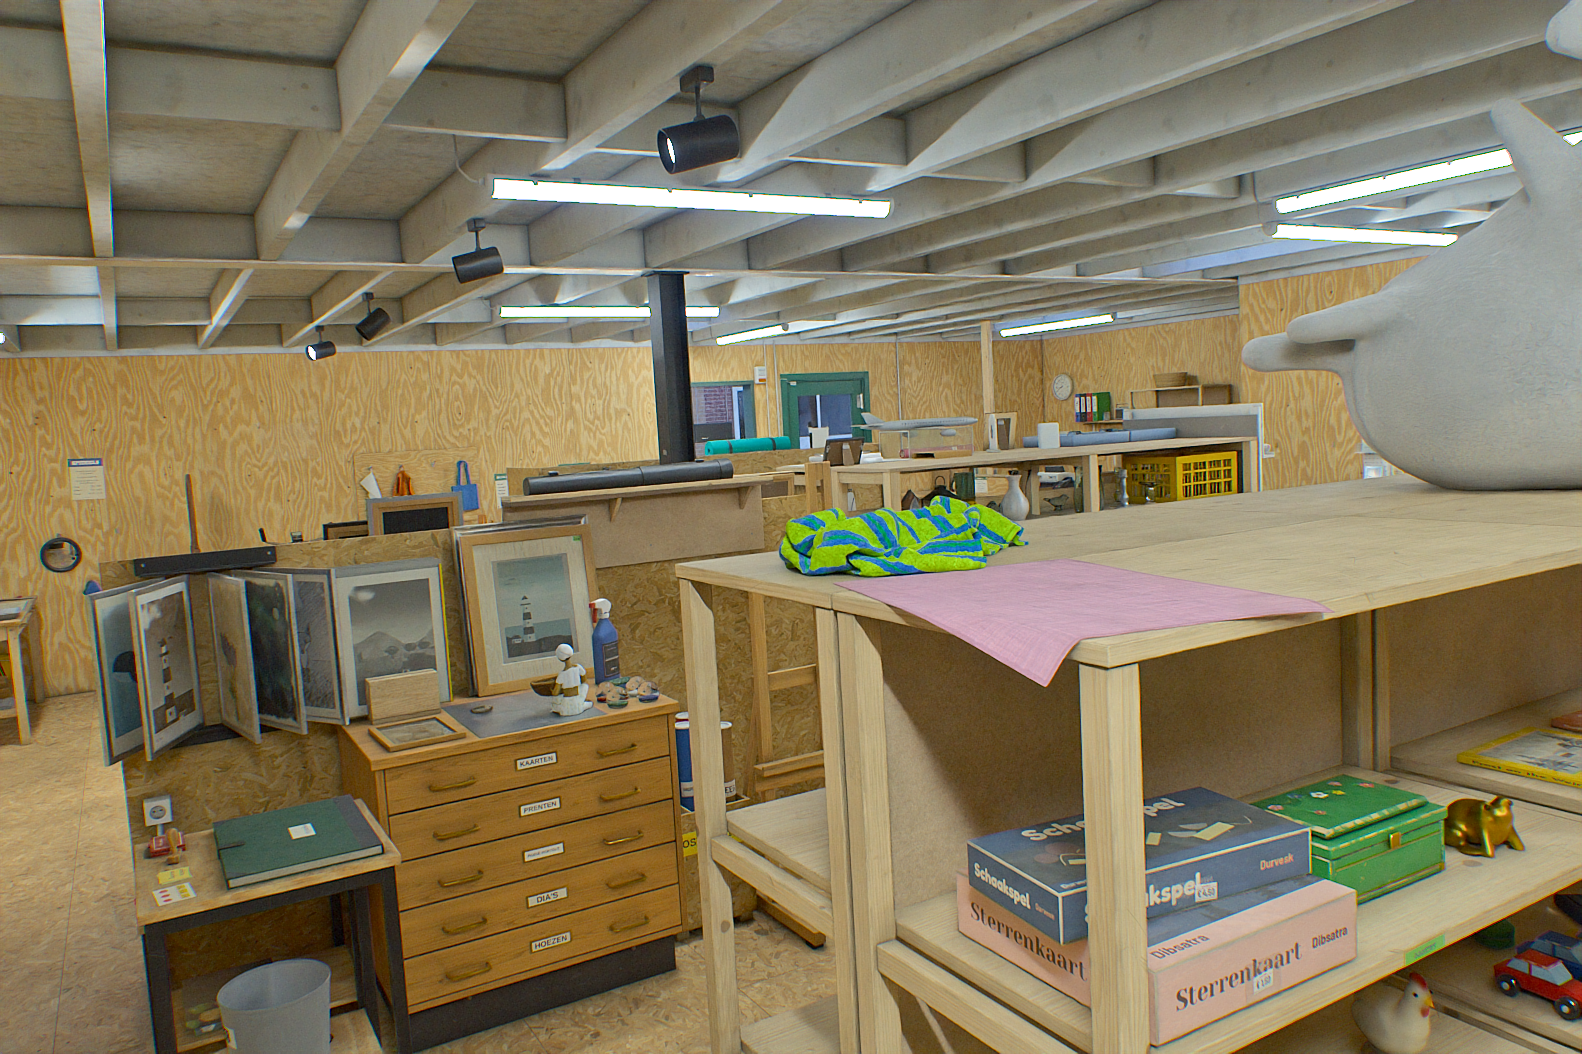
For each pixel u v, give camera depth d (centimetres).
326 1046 264.3
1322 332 190.8
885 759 121.1
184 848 267.4
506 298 771.6
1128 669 88.6
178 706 316.9
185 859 261.9
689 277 661.0
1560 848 132.0
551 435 1003.8
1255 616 94.8
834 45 304.8
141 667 295.9
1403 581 107.9
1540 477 183.7
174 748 331.0
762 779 379.4
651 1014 328.9
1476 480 189.7
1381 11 242.2
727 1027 158.9
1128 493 515.6
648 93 271.7
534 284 718.7
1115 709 88.1
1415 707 175.6
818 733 446.2
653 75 268.2
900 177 383.4
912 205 474.4
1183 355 1121.1
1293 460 761.4
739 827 154.5
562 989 336.6
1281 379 763.3
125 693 303.9
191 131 350.8
